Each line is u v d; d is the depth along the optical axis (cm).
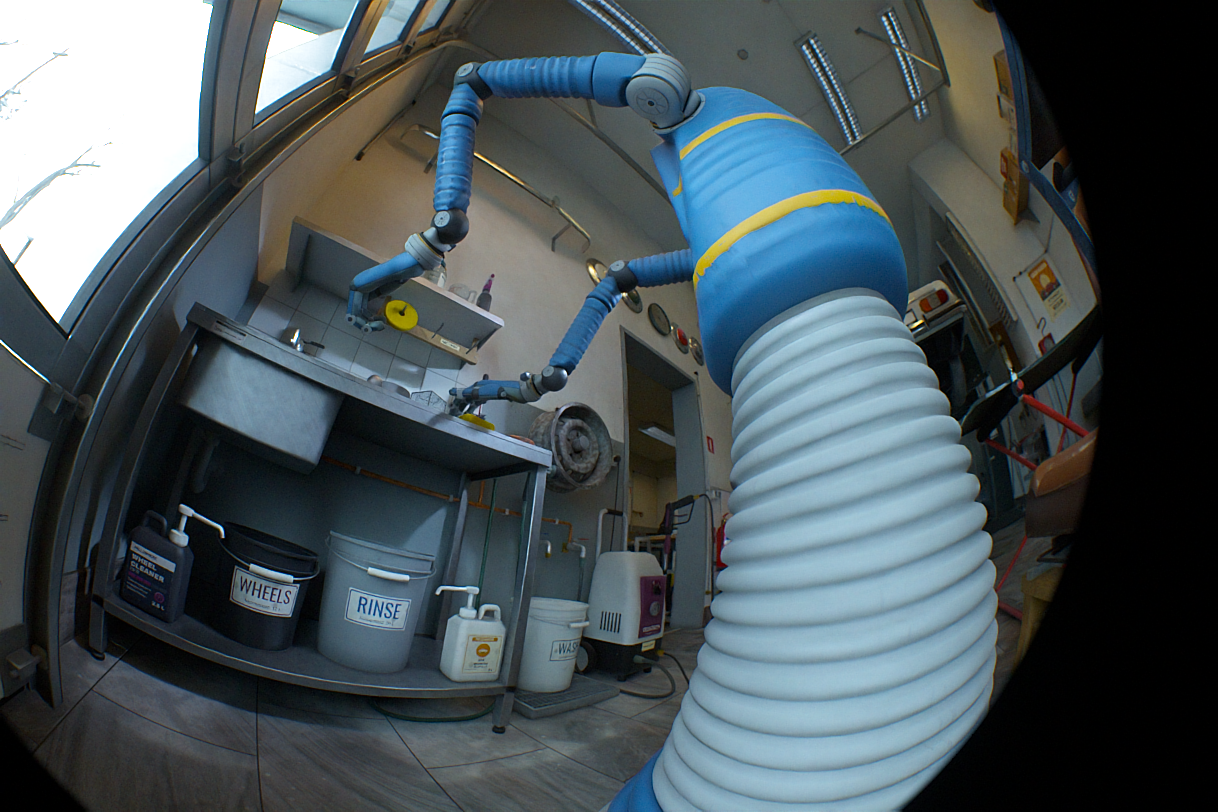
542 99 278.9
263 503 94.5
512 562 135.3
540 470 100.2
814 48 146.5
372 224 164.3
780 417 28.6
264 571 55.2
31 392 16.1
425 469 132.7
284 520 96.2
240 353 68.5
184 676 34.9
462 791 30.4
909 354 19.1
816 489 21.2
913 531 11.2
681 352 304.9
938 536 8.6
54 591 12.6
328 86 70.7
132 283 35.7
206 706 29.6
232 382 65.5
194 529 76.7
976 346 162.6
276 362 69.7
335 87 74.8
